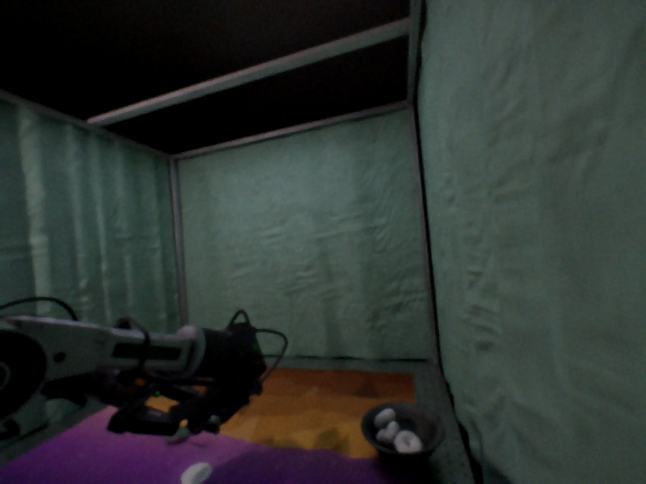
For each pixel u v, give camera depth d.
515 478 0.358
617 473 0.151
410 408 0.658
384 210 1.100
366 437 0.564
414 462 0.525
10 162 0.812
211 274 1.343
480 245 0.392
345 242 1.135
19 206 0.823
